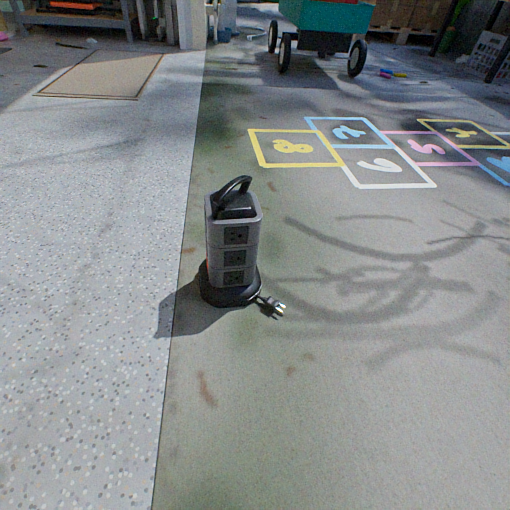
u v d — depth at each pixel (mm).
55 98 1360
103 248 705
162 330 563
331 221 837
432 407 495
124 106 1343
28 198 822
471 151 1245
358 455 440
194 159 1036
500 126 1488
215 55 2148
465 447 456
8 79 1505
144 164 990
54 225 750
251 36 2651
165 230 764
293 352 549
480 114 1600
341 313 618
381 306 638
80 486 393
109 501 385
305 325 592
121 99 1396
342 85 1813
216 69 1881
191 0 2033
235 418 464
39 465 406
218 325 579
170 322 577
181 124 1240
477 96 1847
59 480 396
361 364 541
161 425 452
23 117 1193
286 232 790
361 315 618
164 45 2275
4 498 378
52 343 530
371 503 401
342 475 421
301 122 1342
